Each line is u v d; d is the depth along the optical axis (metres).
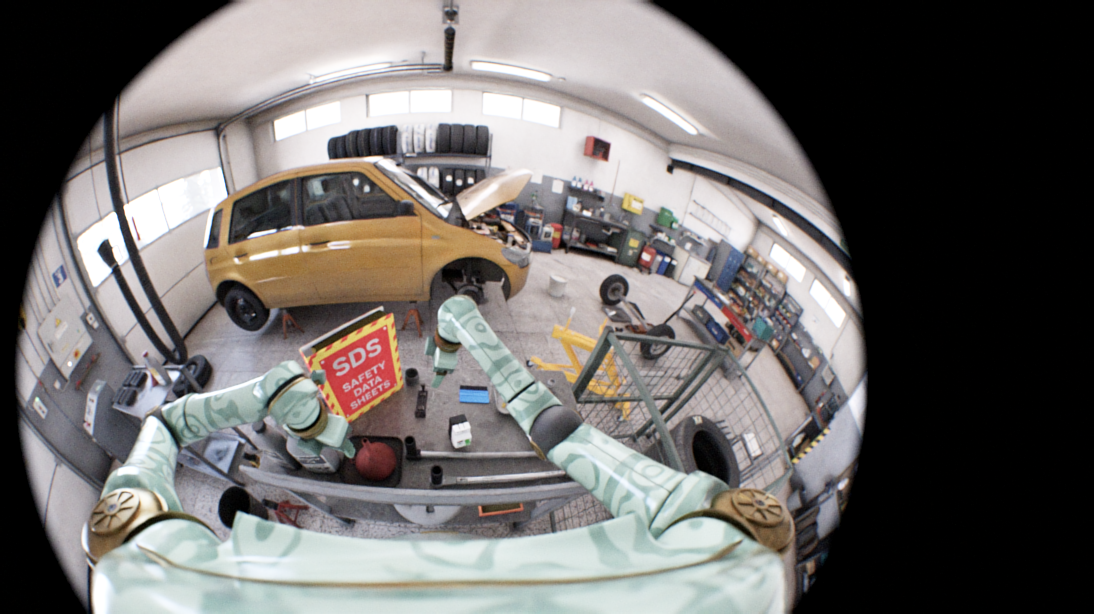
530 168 3.587
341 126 2.913
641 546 0.097
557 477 0.637
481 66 1.741
